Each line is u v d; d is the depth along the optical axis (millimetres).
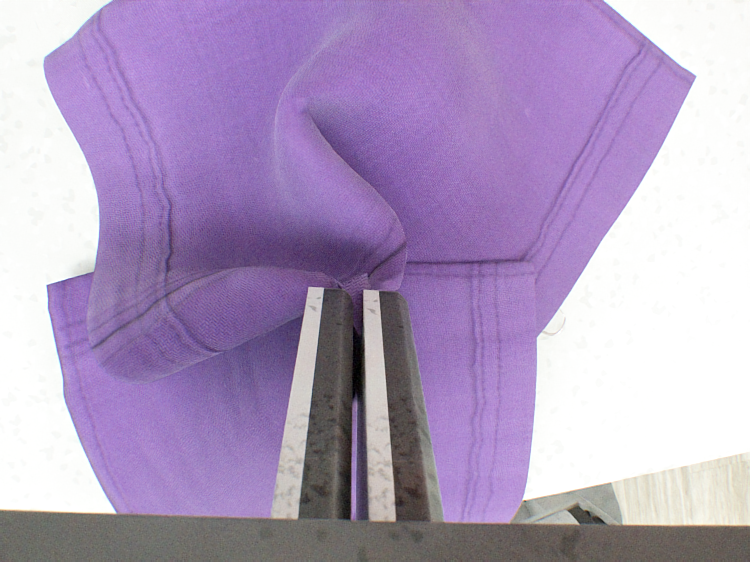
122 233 159
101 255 154
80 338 158
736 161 181
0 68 162
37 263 170
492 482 186
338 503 61
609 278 183
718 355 189
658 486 1181
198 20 151
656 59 173
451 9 145
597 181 176
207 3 149
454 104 139
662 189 180
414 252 161
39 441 177
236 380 140
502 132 162
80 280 162
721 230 183
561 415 188
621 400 189
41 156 166
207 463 141
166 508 152
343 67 120
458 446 181
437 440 179
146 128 163
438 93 134
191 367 153
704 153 180
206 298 117
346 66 120
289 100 117
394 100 127
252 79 156
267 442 126
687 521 1196
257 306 113
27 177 167
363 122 132
